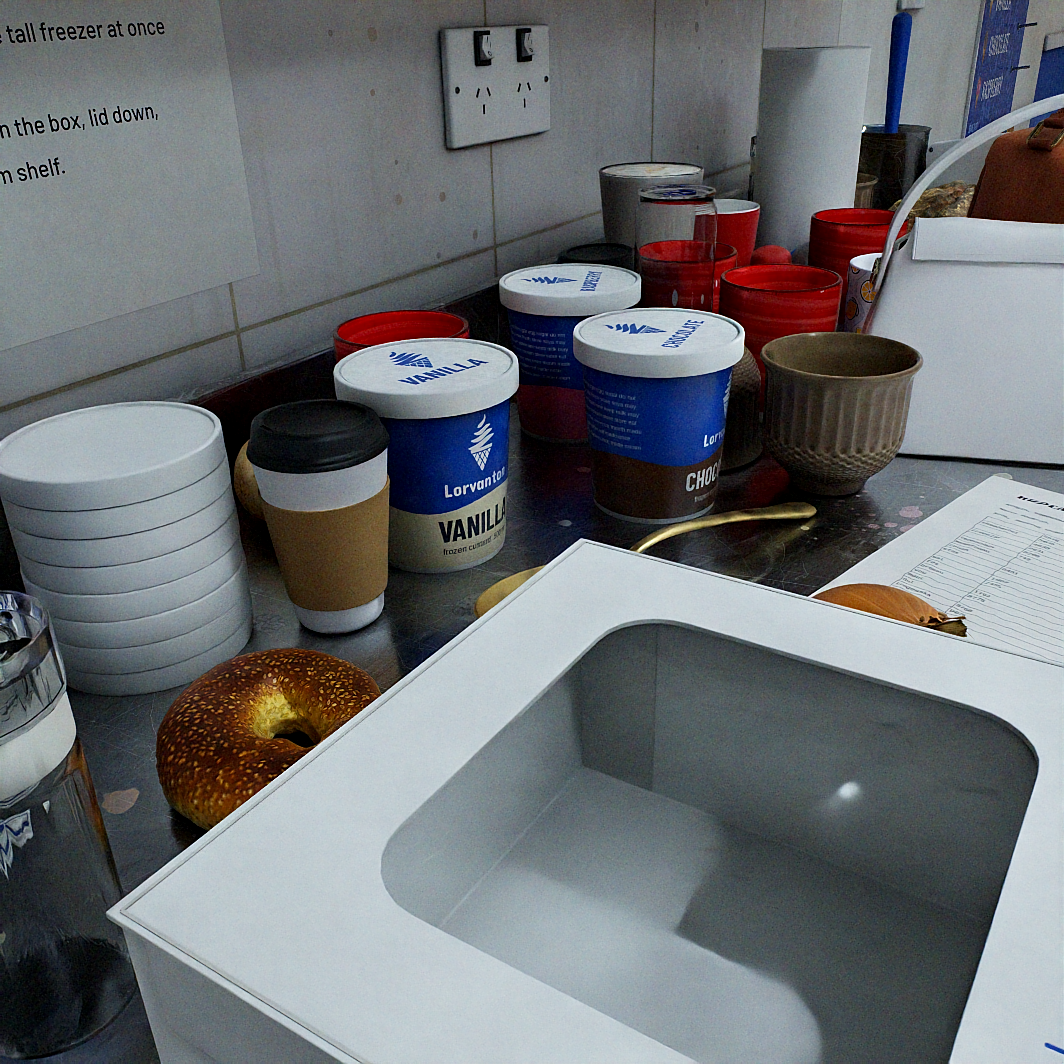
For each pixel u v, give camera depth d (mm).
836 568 560
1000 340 663
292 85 676
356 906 223
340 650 502
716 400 586
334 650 502
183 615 464
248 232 672
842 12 1505
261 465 466
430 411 513
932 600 527
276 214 689
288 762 388
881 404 595
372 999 202
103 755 435
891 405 599
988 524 600
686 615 326
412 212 804
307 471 459
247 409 663
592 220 1038
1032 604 521
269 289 699
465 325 643
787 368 600
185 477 446
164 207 615
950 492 642
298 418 487
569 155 975
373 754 269
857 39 1586
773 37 1315
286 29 662
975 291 662
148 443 463
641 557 361
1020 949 208
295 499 469
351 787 257
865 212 966
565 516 627
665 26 1075
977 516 609
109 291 596
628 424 585
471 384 523
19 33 521
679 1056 189
